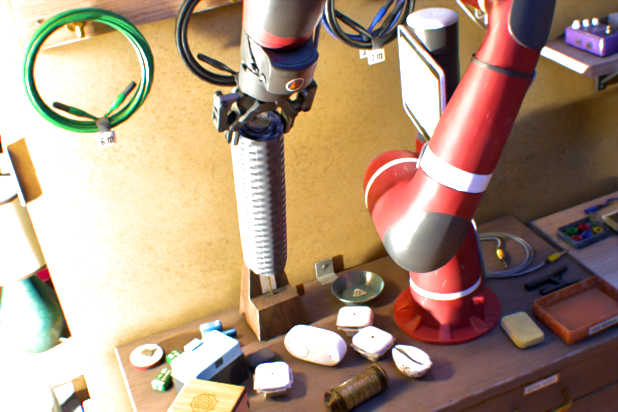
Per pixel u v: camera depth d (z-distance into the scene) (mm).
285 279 1645
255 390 1506
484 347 1529
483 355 1510
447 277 1511
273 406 1464
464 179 1198
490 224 1883
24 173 1439
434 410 1409
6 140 1401
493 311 1599
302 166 1648
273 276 1628
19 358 2088
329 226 1739
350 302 1655
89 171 1483
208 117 1524
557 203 1962
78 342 1635
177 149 1529
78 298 1591
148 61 1367
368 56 1489
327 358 1519
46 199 1476
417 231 1248
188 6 1356
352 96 1619
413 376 1463
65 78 1392
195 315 1712
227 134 1115
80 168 1474
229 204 1624
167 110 1487
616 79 1858
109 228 1549
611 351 1537
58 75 1385
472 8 1631
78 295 1588
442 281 1516
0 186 2015
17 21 1320
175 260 1635
